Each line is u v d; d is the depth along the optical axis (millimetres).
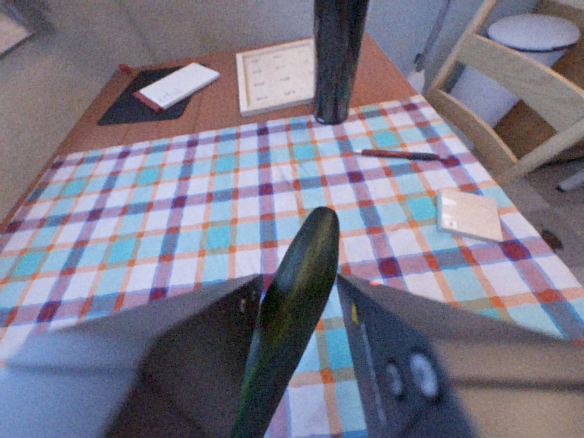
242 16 822
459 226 223
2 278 264
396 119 345
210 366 53
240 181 308
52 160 390
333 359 183
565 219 959
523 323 182
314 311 104
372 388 59
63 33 529
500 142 452
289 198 282
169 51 897
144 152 371
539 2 882
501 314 187
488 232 217
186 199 301
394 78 412
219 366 59
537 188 1058
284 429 163
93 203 317
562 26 704
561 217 966
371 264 223
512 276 202
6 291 253
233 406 69
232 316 70
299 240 113
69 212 312
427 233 235
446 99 559
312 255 105
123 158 368
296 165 313
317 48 265
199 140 372
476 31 469
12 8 417
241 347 79
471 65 491
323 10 228
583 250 882
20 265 271
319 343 190
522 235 220
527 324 181
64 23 535
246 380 98
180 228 275
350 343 87
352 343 83
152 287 236
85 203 319
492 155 468
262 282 121
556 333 176
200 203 294
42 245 285
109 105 481
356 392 170
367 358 63
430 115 337
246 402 96
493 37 774
